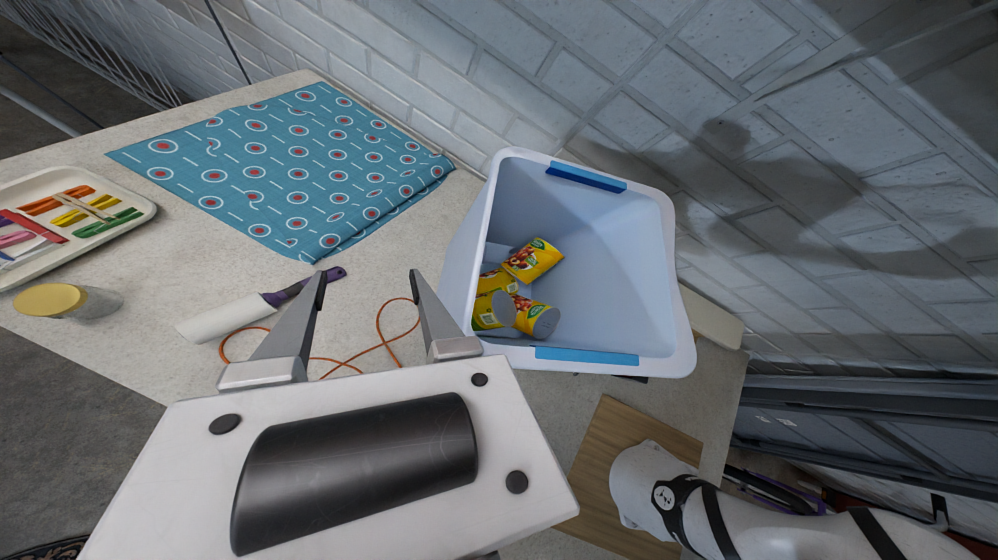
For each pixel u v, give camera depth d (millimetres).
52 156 462
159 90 1246
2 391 808
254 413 82
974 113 293
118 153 490
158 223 477
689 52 359
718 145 429
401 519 68
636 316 385
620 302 416
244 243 508
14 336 852
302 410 85
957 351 532
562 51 421
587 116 489
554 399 593
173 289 452
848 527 338
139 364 409
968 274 421
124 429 858
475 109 584
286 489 61
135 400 887
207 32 800
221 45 814
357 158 632
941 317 496
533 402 576
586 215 481
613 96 444
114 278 434
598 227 505
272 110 607
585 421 598
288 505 60
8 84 1073
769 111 371
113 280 433
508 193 433
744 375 799
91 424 840
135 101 1198
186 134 537
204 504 64
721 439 695
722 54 343
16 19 1094
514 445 88
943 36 264
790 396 749
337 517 64
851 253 476
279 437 70
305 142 606
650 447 602
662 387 693
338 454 68
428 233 635
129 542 57
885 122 328
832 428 823
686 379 726
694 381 732
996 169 318
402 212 632
